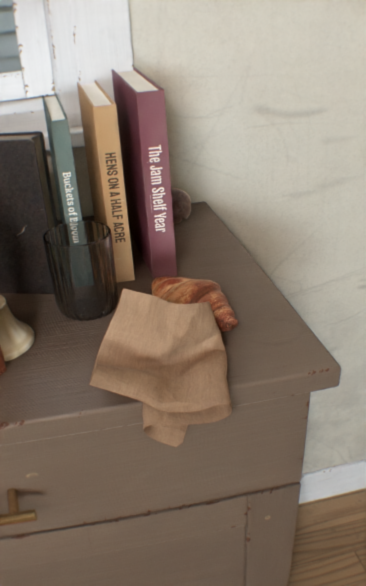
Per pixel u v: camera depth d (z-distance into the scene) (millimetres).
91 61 821
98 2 778
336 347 1227
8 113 847
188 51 853
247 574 793
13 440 553
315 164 997
